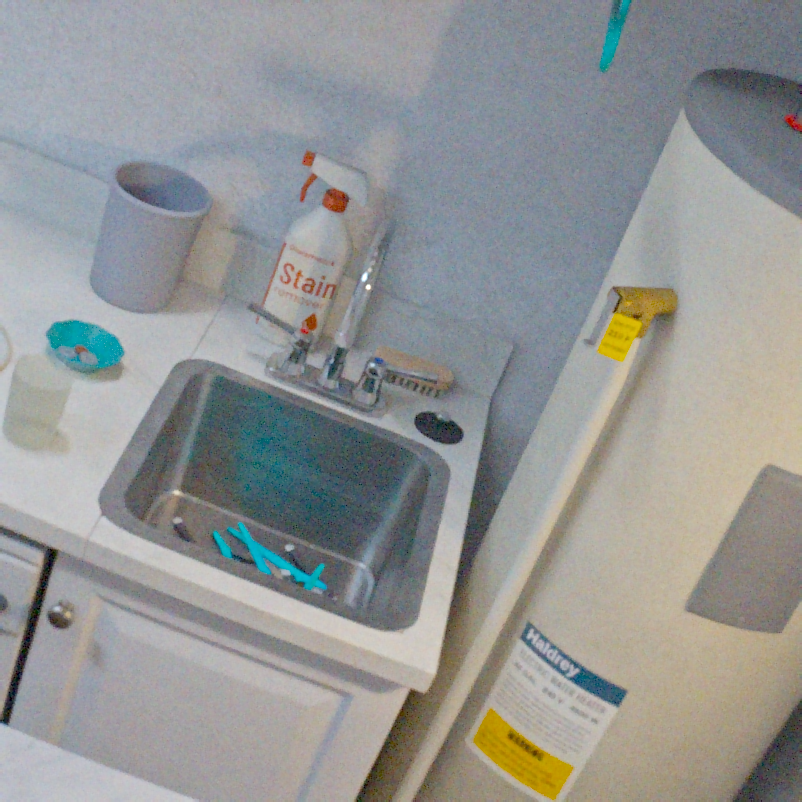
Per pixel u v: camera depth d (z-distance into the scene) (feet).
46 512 5.393
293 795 5.803
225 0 6.809
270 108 6.958
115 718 5.751
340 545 6.825
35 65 7.019
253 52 6.877
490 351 7.190
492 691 6.136
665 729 5.846
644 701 5.805
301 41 6.834
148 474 6.179
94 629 5.628
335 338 6.148
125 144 7.100
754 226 5.262
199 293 7.175
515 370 7.260
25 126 7.129
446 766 6.335
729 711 5.850
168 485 6.766
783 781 6.647
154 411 6.193
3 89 7.078
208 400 6.658
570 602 5.852
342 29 6.794
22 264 6.821
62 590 5.557
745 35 6.593
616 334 5.429
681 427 5.498
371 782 6.926
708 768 6.005
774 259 5.226
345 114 6.926
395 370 6.728
